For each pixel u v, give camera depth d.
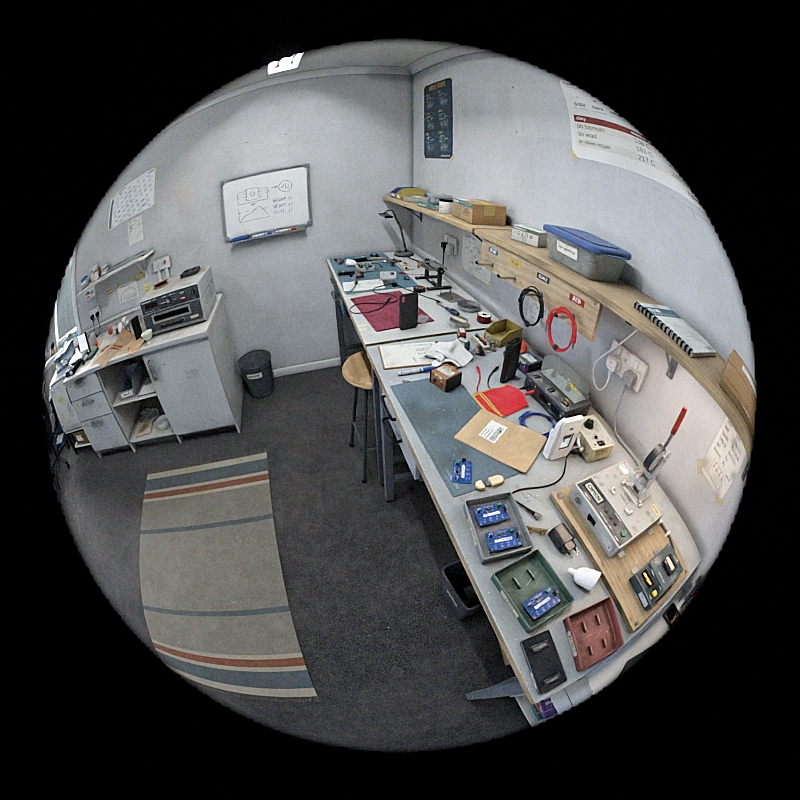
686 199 0.400
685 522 0.618
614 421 0.890
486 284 1.545
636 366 0.787
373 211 2.147
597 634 0.445
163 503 1.650
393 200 1.881
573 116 0.638
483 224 1.191
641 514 0.601
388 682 1.008
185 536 1.501
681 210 0.453
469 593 1.322
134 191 1.351
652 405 0.763
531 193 1.042
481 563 0.625
